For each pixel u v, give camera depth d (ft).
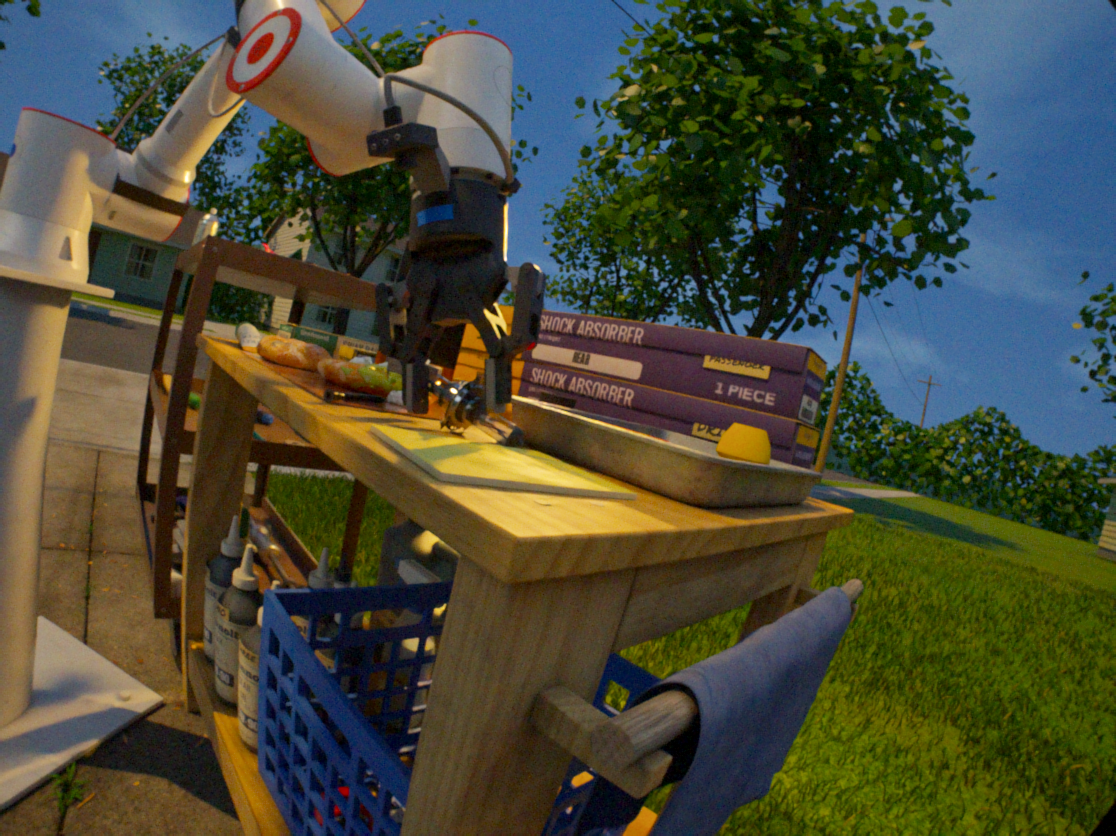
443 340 2.283
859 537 16.385
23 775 1.622
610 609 0.856
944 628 7.048
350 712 1.166
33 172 1.541
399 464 0.781
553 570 0.626
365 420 1.116
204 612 2.259
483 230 1.221
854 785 3.009
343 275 3.087
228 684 1.970
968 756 3.381
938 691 4.710
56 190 1.604
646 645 5.227
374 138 1.025
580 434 1.272
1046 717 4.223
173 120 1.894
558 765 0.870
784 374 1.839
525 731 0.772
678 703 0.691
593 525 0.716
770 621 1.661
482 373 3.030
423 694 2.385
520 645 0.716
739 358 1.963
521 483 0.831
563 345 2.605
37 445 1.779
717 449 1.431
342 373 1.560
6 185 1.531
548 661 0.770
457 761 0.703
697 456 1.040
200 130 1.975
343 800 1.198
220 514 2.442
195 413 3.594
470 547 0.624
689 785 0.682
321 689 1.284
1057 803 3.019
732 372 1.984
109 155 1.789
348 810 1.146
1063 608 10.466
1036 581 13.499
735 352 1.978
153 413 4.141
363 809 1.474
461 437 1.254
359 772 1.130
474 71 1.217
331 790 1.222
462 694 0.716
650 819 1.989
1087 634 8.321
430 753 0.749
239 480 2.495
